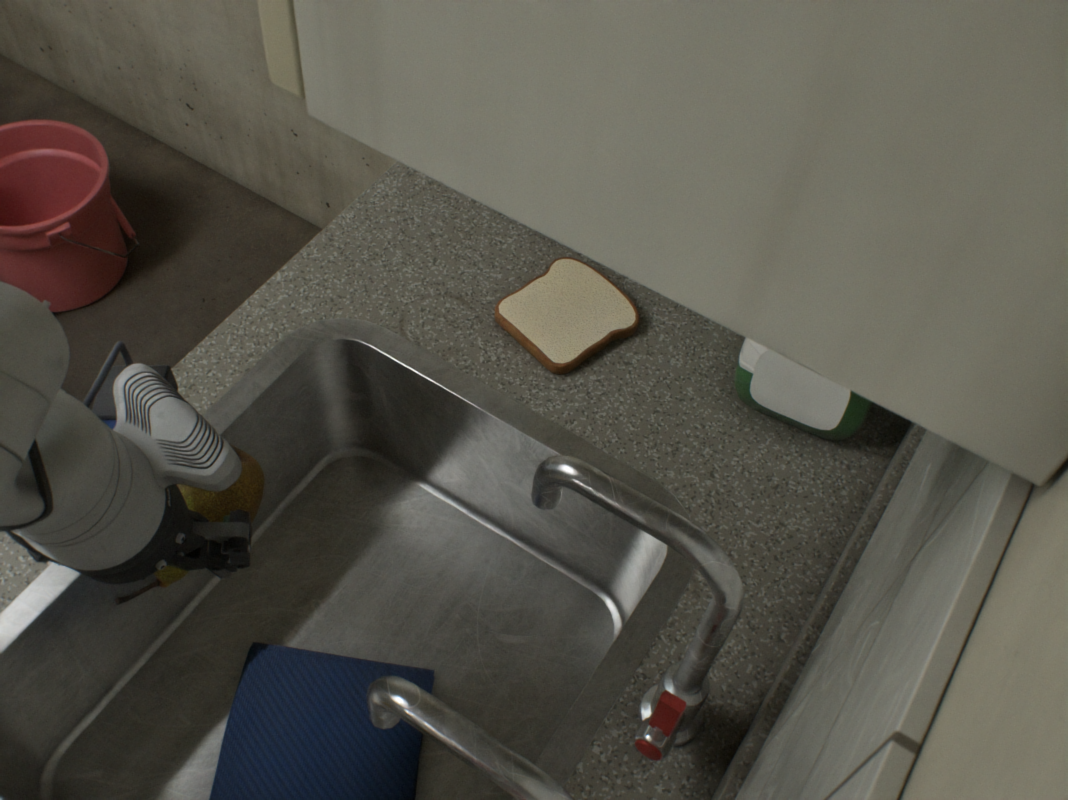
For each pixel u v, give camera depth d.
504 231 1.090
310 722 0.941
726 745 0.797
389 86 0.360
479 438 0.994
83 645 0.898
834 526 0.909
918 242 0.283
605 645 1.015
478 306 1.031
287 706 0.948
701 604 0.862
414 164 0.381
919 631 0.349
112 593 0.900
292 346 0.991
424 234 1.082
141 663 0.982
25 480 0.483
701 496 0.920
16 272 2.048
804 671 0.731
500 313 1.010
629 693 0.816
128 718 0.954
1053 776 0.183
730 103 0.286
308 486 1.099
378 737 0.936
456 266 1.059
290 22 0.370
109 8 2.197
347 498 1.093
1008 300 0.279
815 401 0.917
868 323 0.312
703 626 0.669
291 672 0.967
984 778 0.221
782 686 0.752
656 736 0.727
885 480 0.857
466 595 1.038
